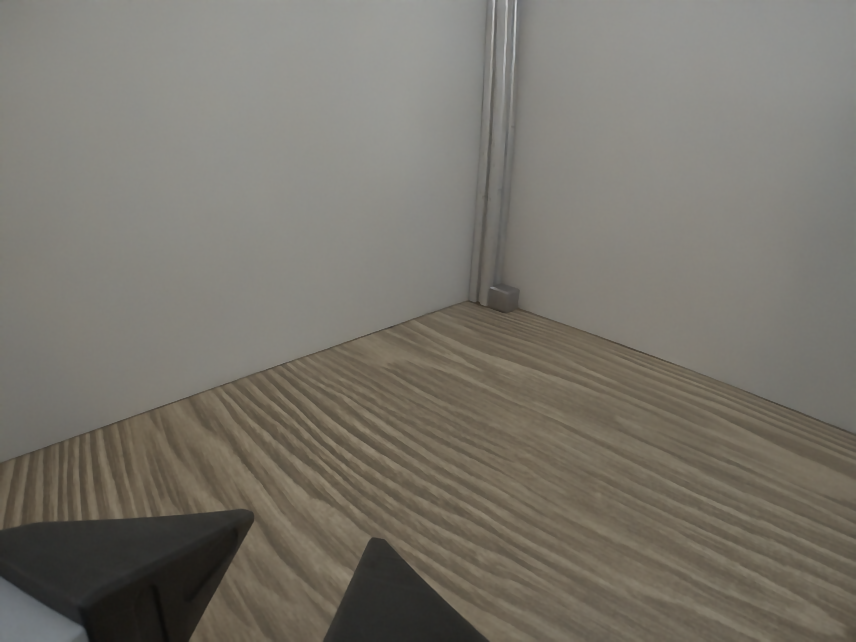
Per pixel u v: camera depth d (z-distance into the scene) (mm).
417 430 257
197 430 233
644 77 295
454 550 168
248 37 210
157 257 222
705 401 289
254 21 208
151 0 154
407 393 299
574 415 276
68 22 127
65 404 192
